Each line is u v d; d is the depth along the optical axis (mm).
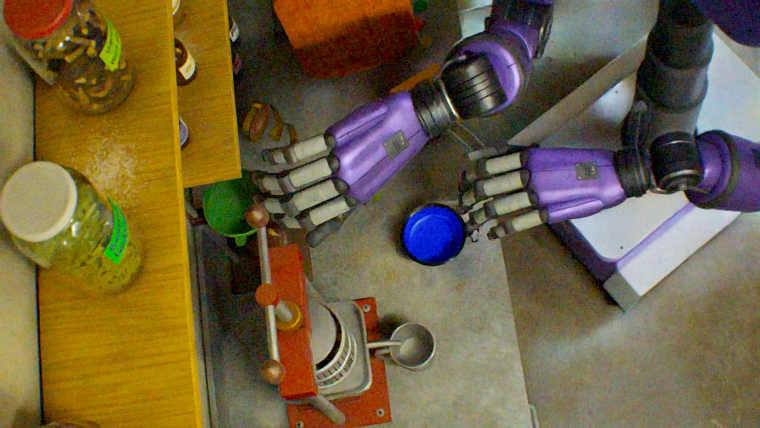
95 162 1380
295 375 1706
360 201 1677
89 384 1280
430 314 2125
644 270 2778
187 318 1291
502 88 1692
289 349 1721
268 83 2348
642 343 2886
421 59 2314
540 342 2929
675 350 2866
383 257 2178
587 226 2728
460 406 2056
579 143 2806
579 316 2937
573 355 2904
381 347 2105
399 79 2305
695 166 1801
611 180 1841
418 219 2173
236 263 2206
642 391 2843
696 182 1831
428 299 2136
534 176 1839
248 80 2357
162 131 1380
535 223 1842
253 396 2120
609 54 3185
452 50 1779
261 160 2288
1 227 1265
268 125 2313
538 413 2865
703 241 2780
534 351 2923
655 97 2442
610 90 2843
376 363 2095
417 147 1700
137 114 1394
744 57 3120
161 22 1437
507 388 2054
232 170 1724
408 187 2220
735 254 2929
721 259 2930
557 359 2907
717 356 2843
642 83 2480
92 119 1402
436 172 2222
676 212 2718
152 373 1273
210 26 1821
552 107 2966
